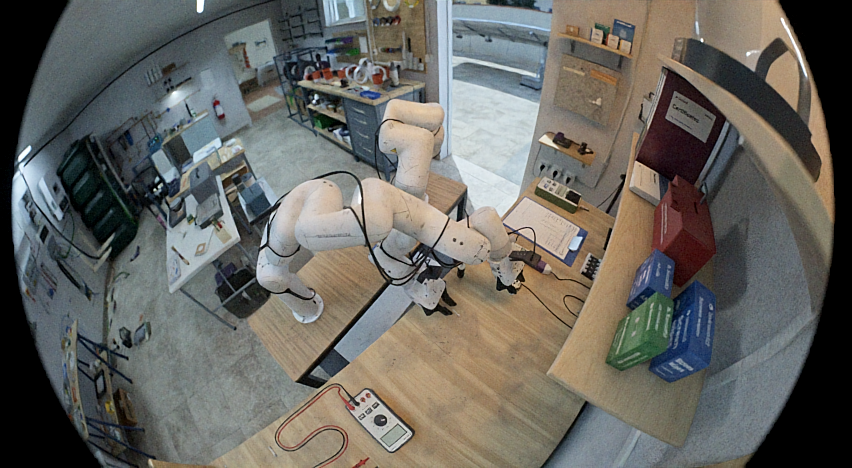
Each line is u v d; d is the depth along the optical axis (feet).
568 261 2.814
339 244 1.490
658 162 1.657
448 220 1.744
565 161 5.765
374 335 4.187
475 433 1.602
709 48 0.270
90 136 3.770
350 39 8.501
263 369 4.186
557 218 3.328
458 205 4.377
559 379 0.812
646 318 0.680
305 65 10.419
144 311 4.557
